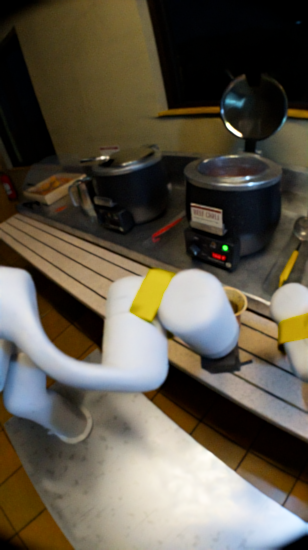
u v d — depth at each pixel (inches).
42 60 49.28
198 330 8.92
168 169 46.91
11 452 46.02
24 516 34.13
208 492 17.54
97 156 63.32
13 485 39.65
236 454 39.70
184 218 40.29
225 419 45.77
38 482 20.06
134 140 51.14
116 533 15.62
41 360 8.48
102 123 53.54
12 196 129.30
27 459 22.18
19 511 34.95
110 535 15.49
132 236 39.21
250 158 28.23
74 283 37.12
